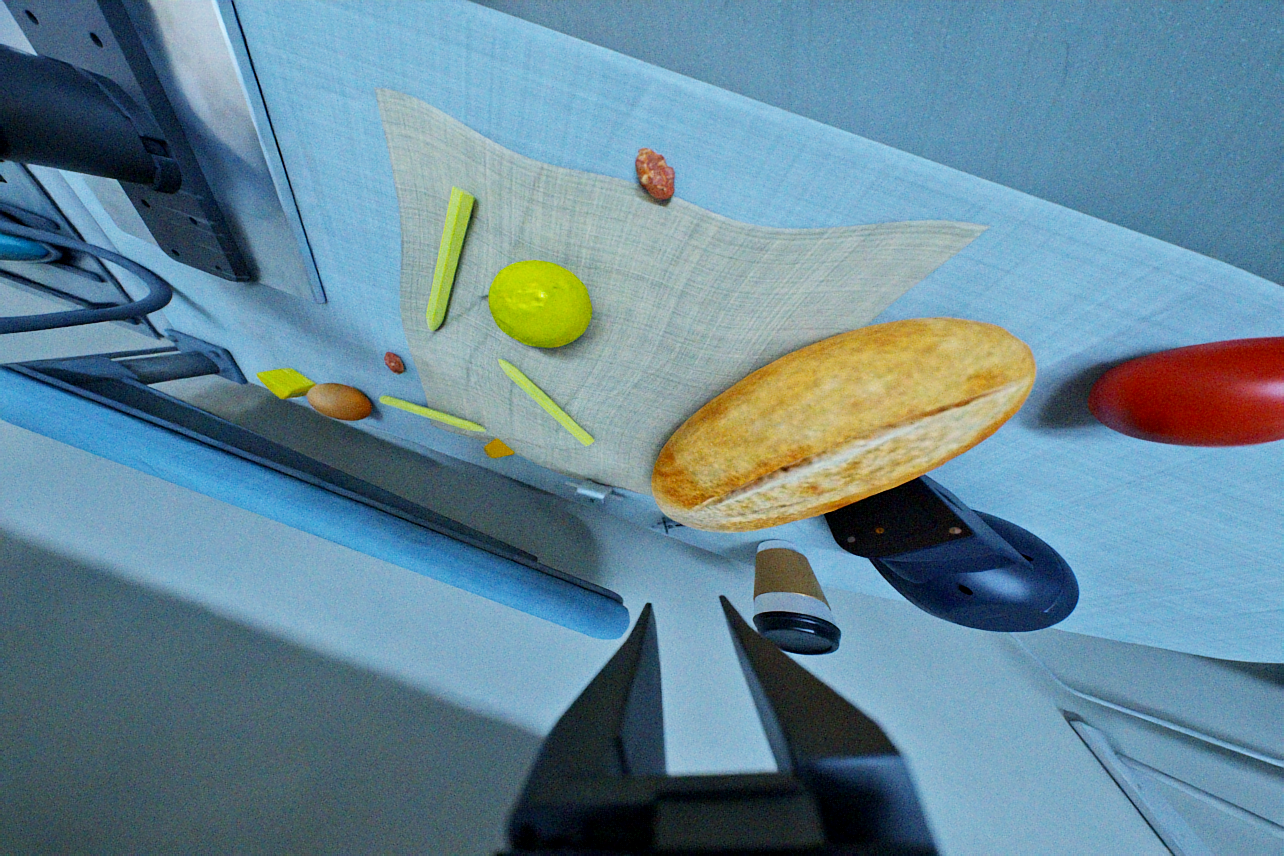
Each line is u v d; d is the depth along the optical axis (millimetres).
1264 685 546
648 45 647
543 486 361
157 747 170
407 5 136
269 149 184
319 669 214
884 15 556
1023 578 167
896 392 128
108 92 167
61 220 273
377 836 167
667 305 191
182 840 151
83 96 162
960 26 545
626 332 210
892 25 561
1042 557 172
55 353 370
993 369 125
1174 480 185
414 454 405
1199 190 594
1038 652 444
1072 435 183
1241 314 134
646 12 620
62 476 265
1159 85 535
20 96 147
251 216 214
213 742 176
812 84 627
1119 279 136
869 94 617
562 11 645
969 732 314
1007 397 128
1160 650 540
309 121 175
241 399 396
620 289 192
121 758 164
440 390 295
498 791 192
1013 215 132
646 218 164
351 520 227
